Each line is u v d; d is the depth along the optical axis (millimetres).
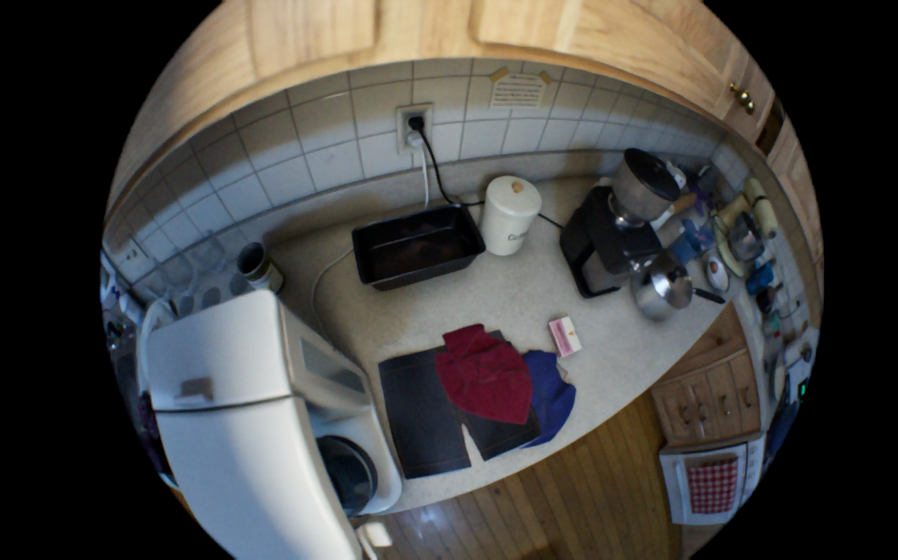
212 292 479
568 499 1043
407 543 862
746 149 706
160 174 235
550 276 602
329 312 507
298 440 127
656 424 1260
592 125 622
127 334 310
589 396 479
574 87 494
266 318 158
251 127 319
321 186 511
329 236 590
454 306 544
